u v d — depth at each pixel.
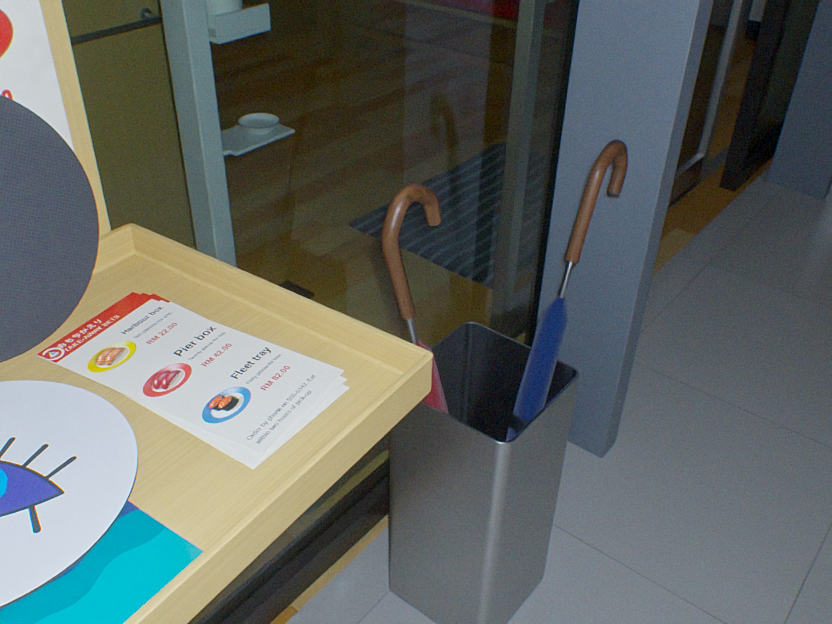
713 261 2.534
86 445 0.527
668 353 2.140
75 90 0.645
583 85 1.440
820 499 1.731
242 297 0.682
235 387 0.587
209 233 1.725
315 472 0.500
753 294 2.384
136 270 0.719
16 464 0.512
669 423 1.916
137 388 0.583
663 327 2.236
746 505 1.712
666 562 1.587
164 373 0.598
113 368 0.601
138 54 1.885
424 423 1.220
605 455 1.824
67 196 0.632
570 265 1.220
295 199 2.808
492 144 3.240
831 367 2.108
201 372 0.600
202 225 1.728
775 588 1.543
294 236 2.598
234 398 0.577
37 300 0.621
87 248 0.649
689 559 1.594
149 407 0.570
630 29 1.342
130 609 0.435
